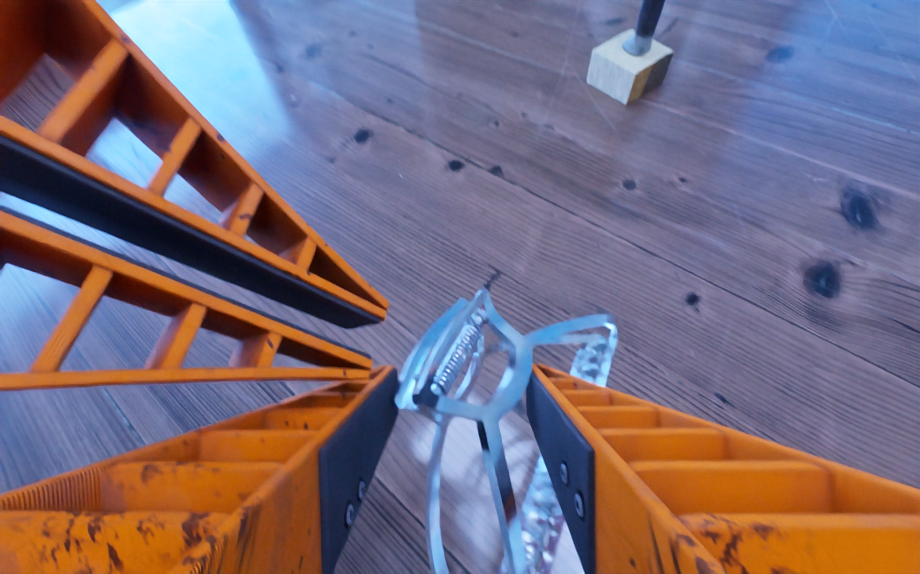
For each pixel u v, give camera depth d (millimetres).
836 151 330
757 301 266
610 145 355
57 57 72
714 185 321
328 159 375
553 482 85
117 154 404
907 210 294
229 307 67
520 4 498
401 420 244
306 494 56
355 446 77
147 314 300
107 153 407
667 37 435
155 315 299
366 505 222
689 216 307
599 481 58
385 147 377
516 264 297
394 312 284
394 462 232
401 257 309
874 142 332
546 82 410
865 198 303
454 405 104
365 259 310
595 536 60
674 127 360
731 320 261
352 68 453
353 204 342
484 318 123
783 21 433
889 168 316
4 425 263
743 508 51
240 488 54
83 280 64
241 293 303
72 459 248
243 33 516
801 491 51
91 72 59
